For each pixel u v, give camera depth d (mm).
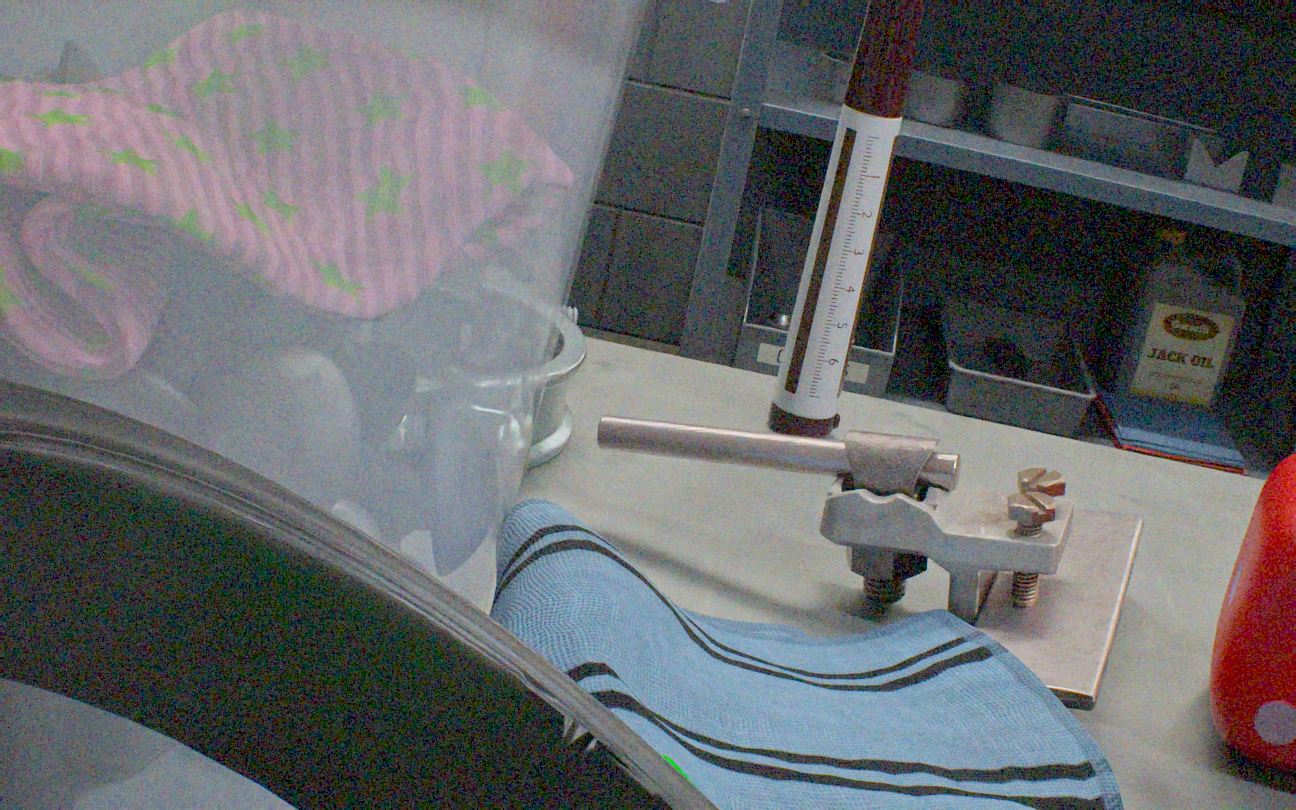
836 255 507
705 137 3080
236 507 219
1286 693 388
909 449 430
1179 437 2766
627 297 3183
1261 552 392
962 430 555
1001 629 415
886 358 2716
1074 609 424
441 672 232
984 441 550
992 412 2746
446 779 236
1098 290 3086
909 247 3090
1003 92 2645
